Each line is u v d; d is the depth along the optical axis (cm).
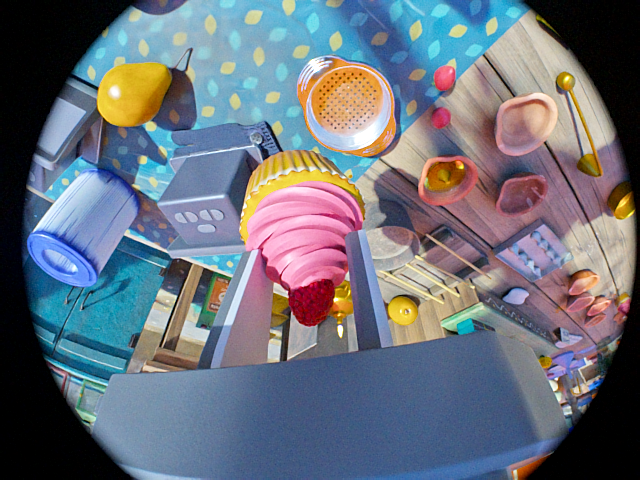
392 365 5.0
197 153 32.3
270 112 30.4
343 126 31.5
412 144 33.5
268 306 11.4
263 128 31.0
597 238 47.3
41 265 29.7
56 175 27.4
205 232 29.8
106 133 31.1
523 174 33.8
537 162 35.0
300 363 5.4
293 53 25.9
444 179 34.3
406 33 24.4
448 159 31.5
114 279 139.3
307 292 10.5
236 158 30.1
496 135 29.1
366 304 7.7
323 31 24.4
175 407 5.1
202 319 173.2
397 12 23.1
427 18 23.3
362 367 5.1
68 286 121.3
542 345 68.6
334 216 11.5
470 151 34.1
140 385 5.6
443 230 43.9
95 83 26.2
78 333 113.9
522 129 30.5
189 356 137.3
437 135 32.6
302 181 11.3
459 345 5.0
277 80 27.8
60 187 36.7
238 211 28.2
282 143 33.3
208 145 32.4
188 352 279.8
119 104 23.0
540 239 43.9
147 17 22.1
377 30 24.3
